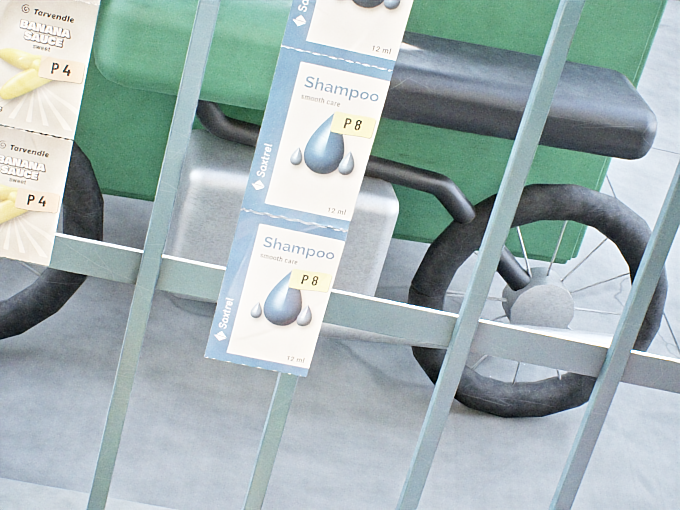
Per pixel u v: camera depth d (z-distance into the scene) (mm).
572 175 3830
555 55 976
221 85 3186
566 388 3789
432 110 3268
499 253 1036
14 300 3474
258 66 3176
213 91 3195
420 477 1112
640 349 3755
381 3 791
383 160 3456
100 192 3394
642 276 1048
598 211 3562
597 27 3657
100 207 3394
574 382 3792
